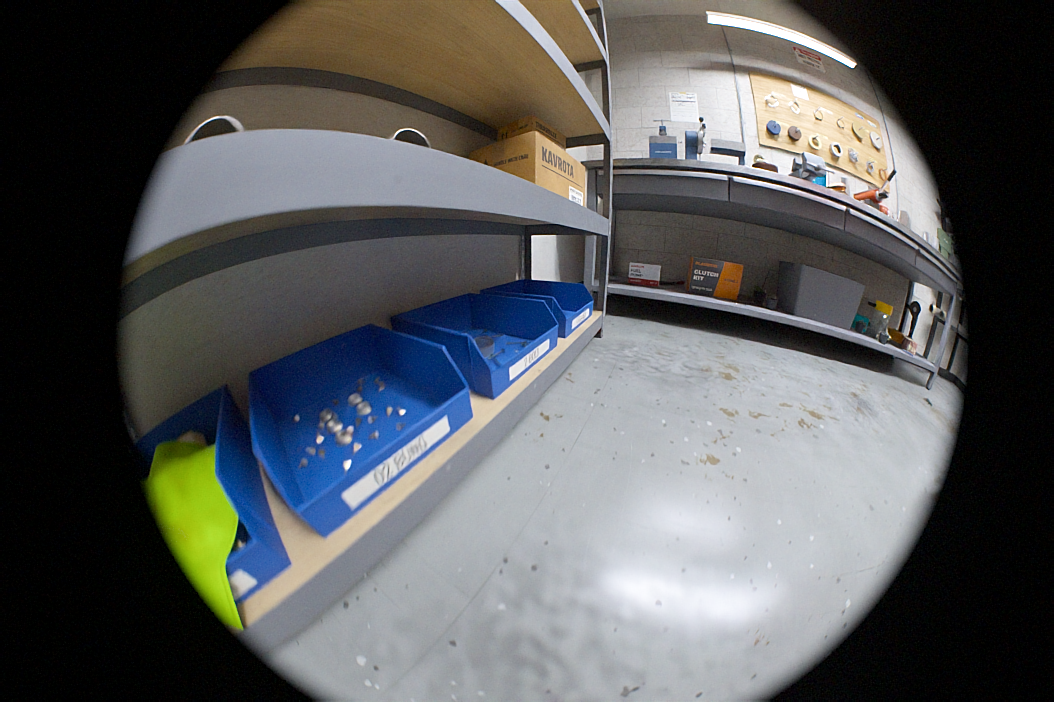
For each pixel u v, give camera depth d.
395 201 0.178
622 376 0.758
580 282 1.993
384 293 0.571
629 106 1.287
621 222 1.715
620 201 1.285
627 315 1.412
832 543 0.142
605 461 0.447
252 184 0.069
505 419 0.441
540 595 0.219
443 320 0.712
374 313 0.556
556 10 0.325
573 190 0.711
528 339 0.730
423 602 0.189
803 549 0.170
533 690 0.092
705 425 0.517
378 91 0.329
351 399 0.402
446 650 0.132
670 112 1.176
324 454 0.275
